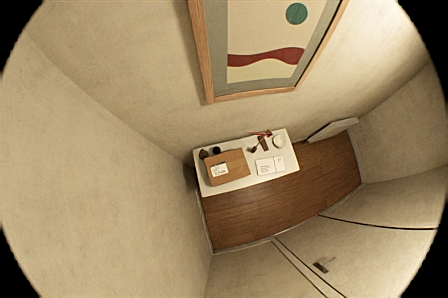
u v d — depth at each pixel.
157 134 0.663
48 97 0.105
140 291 0.213
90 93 0.258
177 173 1.083
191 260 0.733
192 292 0.502
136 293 0.193
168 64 0.297
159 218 0.575
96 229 0.206
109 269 0.171
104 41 0.150
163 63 0.288
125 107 0.392
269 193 1.638
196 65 0.329
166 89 0.388
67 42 0.081
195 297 0.493
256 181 0.916
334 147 1.763
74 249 0.108
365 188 1.285
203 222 1.460
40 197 0.073
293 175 1.684
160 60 0.276
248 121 0.788
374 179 1.223
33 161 0.071
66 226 0.118
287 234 1.354
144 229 0.423
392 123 0.748
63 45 0.078
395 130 0.709
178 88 0.401
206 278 0.831
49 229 0.068
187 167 1.495
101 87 0.264
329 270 0.451
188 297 0.432
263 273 0.767
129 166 0.461
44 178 0.096
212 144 1.047
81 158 0.225
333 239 0.775
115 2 0.081
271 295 0.478
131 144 0.507
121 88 0.308
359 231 0.608
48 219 0.076
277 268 0.771
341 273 0.349
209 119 0.660
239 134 0.972
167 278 0.390
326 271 0.457
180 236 0.735
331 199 1.543
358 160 1.617
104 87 0.270
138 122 0.508
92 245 0.166
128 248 0.290
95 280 0.107
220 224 1.555
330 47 0.269
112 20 0.116
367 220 0.633
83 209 0.189
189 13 0.162
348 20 0.131
